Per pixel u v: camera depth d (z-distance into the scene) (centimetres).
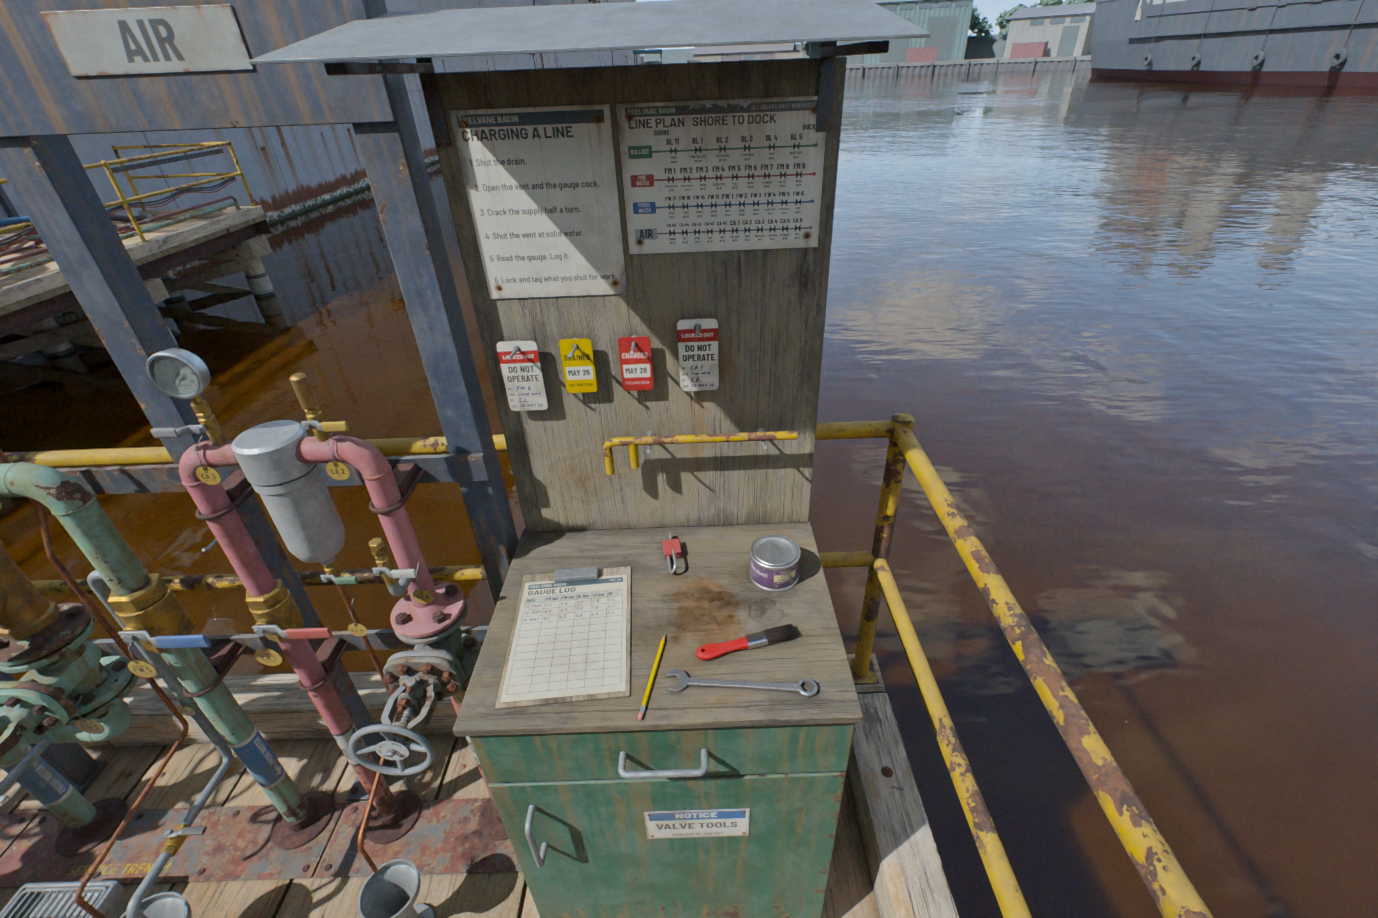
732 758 105.7
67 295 691.0
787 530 137.4
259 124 90.4
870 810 157.6
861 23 68.6
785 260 107.6
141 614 124.0
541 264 107.1
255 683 197.1
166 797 181.8
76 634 131.6
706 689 103.1
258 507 136.5
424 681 122.9
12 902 149.0
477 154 97.7
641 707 99.8
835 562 165.6
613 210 102.5
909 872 145.1
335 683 162.4
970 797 110.9
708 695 102.1
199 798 147.7
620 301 111.1
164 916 142.5
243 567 119.8
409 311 106.7
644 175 99.7
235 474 120.7
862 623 179.9
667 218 103.3
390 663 122.9
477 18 81.5
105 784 185.8
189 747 195.3
